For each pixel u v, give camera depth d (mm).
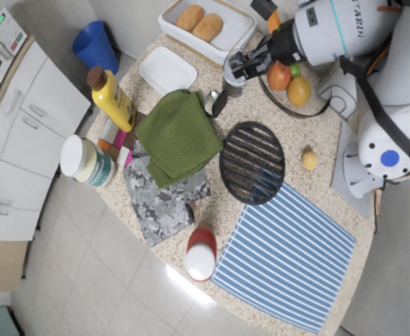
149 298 995
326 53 204
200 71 484
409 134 91
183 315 974
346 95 392
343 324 362
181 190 395
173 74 474
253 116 453
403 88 86
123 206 399
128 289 1002
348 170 395
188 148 400
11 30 305
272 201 403
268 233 386
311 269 363
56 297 918
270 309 343
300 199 403
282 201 403
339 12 150
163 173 399
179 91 419
